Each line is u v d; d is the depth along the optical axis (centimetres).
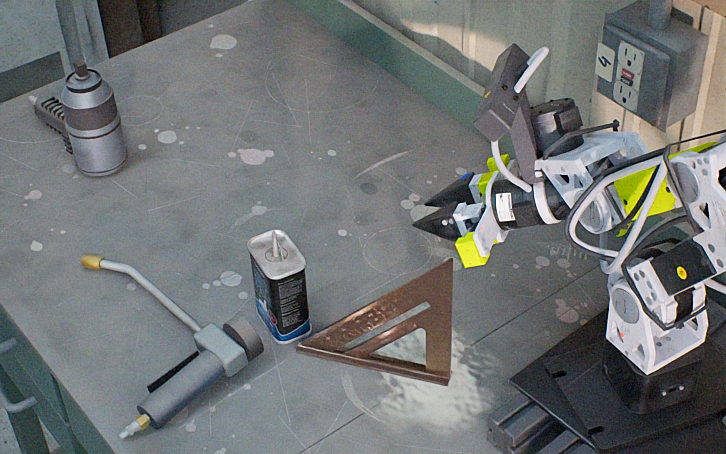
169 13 363.8
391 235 150.2
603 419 120.1
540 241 148.5
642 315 113.3
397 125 167.4
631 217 107.3
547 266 145.1
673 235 140.5
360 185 157.8
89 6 312.7
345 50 182.1
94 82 153.4
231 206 155.4
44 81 309.9
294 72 178.1
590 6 143.2
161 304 142.3
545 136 118.8
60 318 141.1
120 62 181.6
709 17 129.2
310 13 188.4
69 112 154.0
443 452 124.6
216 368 130.2
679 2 132.5
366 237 150.1
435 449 124.9
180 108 172.1
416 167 160.2
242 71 178.7
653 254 114.8
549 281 143.1
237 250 149.0
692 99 132.1
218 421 128.6
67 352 136.9
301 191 157.2
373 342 131.6
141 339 138.1
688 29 128.4
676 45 126.2
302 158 162.5
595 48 146.9
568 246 147.6
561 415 121.8
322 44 183.6
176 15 362.8
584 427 119.9
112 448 126.4
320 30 186.6
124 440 127.1
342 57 180.7
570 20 145.0
